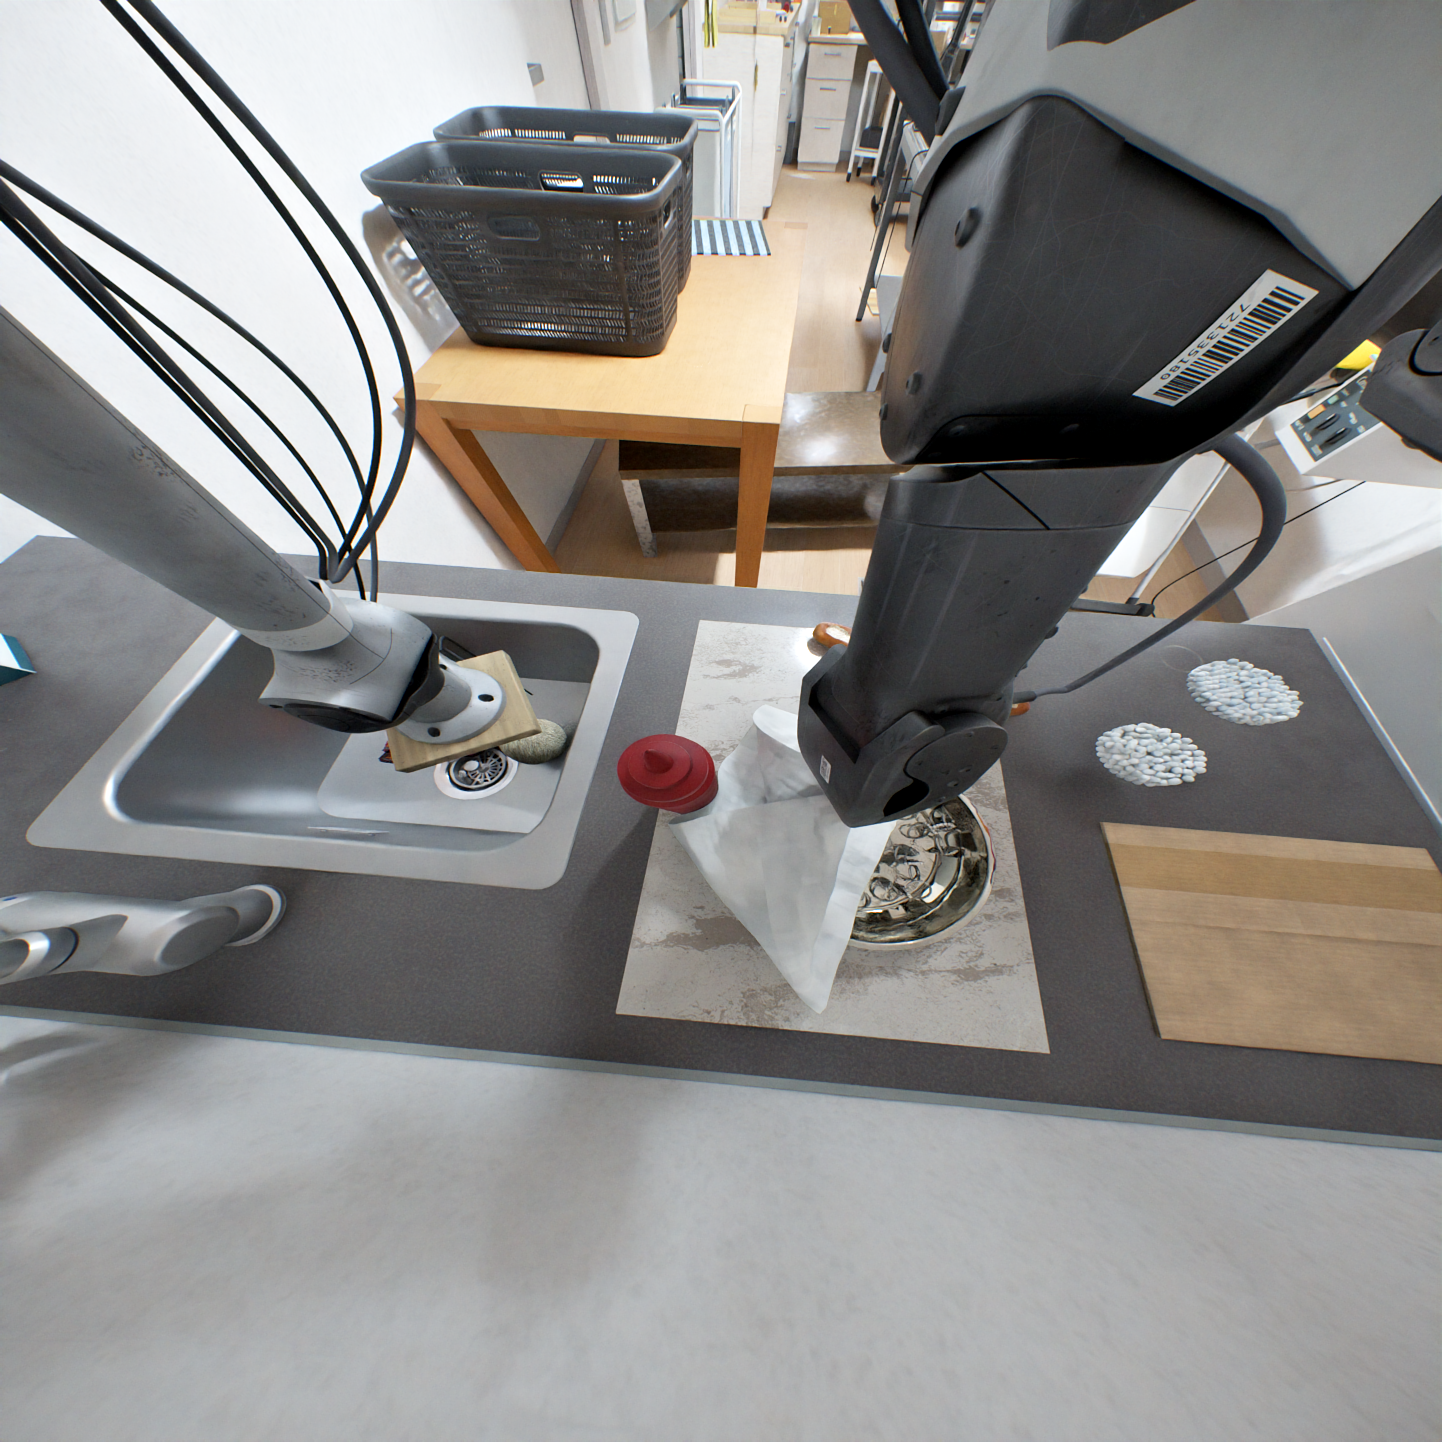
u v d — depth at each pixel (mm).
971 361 68
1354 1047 285
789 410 1430
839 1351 135
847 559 1703
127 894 315
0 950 200
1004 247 57
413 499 990
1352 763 385
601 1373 125
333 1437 108
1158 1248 181
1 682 390
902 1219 184
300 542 761
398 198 723
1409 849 347
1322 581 1336
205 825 356
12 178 95
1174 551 1764
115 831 335
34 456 104
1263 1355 144
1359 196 51
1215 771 379
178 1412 110
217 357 616
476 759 585
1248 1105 273
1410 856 345
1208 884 331
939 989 297
